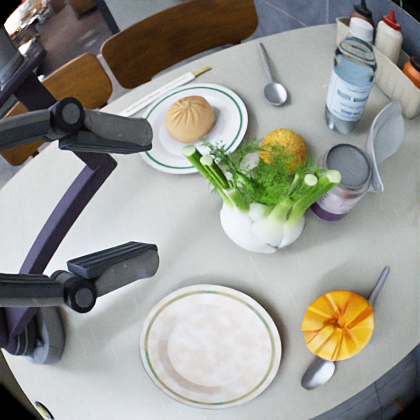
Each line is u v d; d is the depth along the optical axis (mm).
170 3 1626
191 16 587
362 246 329
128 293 364
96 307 364
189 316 335
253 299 334
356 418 670
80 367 328
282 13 720
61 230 265
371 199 349
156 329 326
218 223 378
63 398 301
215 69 490
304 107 423
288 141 364
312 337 268
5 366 724
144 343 318
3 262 430
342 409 731
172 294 337
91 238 406
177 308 333
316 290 322
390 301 291
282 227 281
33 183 482
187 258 369
